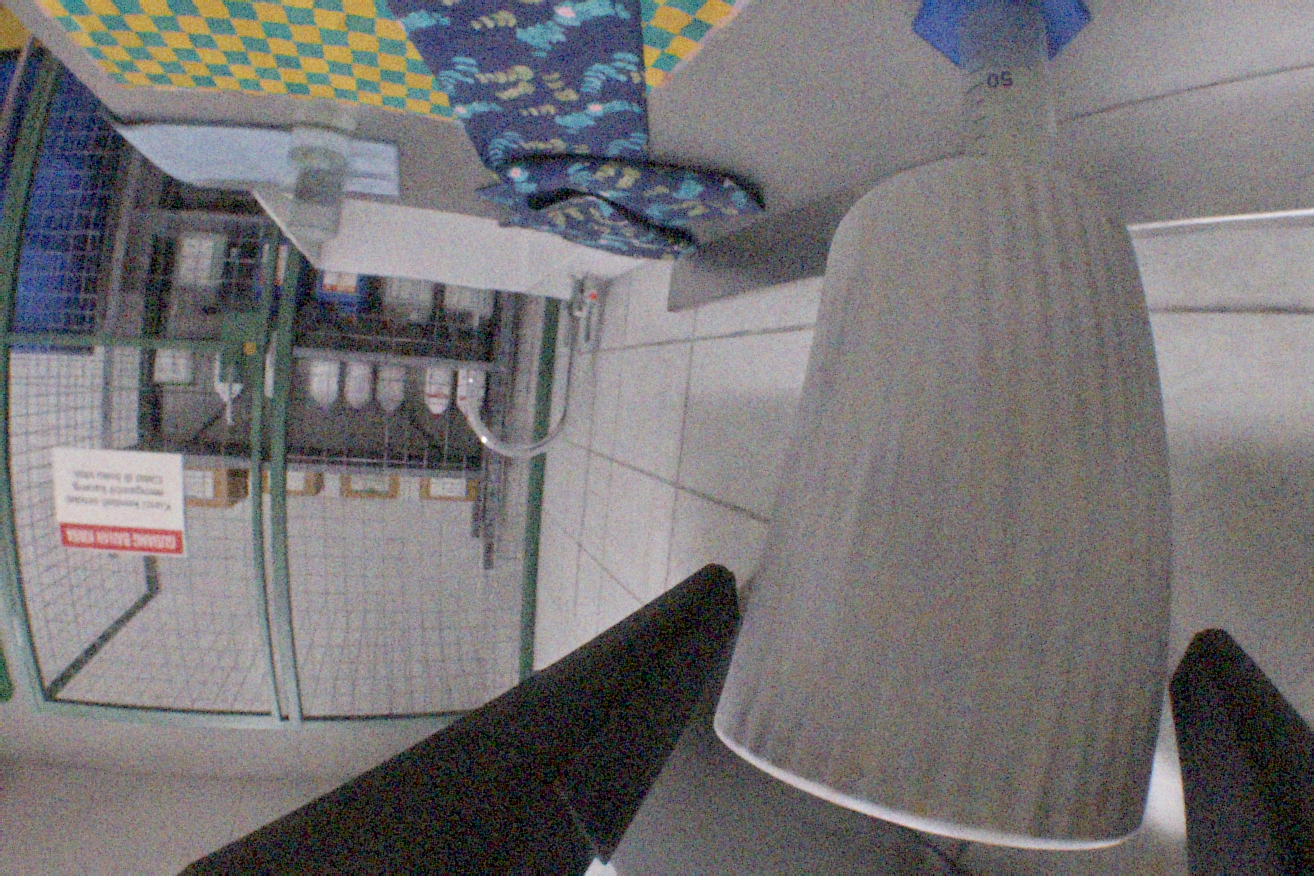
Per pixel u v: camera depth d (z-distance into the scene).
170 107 0.278
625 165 0.409
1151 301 0.220
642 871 0.295
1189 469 0.202
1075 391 0.057
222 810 1.610
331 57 0.255
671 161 0.416
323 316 1.662
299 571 1.908
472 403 0.919
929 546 0.058
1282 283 0.153
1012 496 0.055
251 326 1.000
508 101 0.322
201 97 0.275
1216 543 0.186
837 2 0.199
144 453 0.919
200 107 0.288
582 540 1.072
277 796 1.806
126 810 1.379
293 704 1.144
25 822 1.047
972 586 0.054
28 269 0.924
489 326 2.125
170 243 1.490
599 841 0.054
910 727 0.051
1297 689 0.137
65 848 1.059
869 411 0.072
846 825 0.345
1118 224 0.071
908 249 0.079
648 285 0.841
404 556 2.099
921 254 0.076
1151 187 0.198
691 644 0.072
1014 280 0.065
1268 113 0.133
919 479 0.062
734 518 0.594
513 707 0.058
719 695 0.523
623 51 0.260
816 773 0.054
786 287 0.508
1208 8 0.116
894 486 0.064
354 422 1.945
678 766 0.416
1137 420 0.057
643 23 0.235
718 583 0.081
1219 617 0.180
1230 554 0.179
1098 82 0.195
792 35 0.232
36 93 0.640
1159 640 0.050
